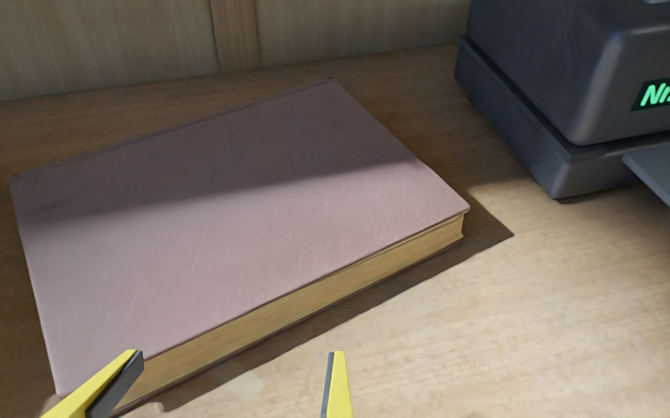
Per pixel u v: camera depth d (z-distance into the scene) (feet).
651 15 1.021
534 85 1.267
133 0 1.520
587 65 1.082
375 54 1.830
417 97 1.644
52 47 1.547
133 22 1.561
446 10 1.815
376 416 0.930
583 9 1.076
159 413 0.930
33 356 1.005
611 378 0.987
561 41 1.145
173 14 1.577
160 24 1.586
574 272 1.163
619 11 1.032
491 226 1.258
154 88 1.663
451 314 1.082
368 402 0.948
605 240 1.231
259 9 1.637
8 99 1.616
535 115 1.291
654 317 1.083
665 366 1.005
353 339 1.038
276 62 1.775
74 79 1.629
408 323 1.066
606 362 1.010
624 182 1.309
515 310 1.091
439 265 1.172
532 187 1.357
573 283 1.142
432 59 1.811
